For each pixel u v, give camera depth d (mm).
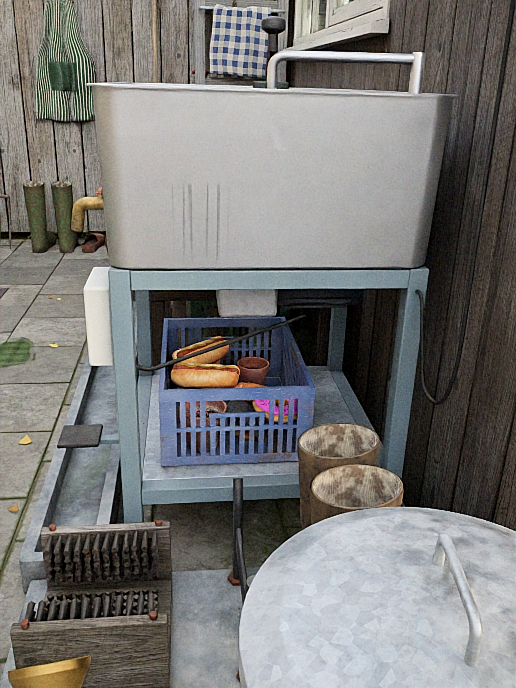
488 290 1049
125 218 986
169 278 1034
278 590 584
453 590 561
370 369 1725
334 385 1620
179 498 1197
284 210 1010
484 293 1057
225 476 1233
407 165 1004
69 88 3463
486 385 1055
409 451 1429
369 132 976
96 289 1048
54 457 1468
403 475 1472
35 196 3355
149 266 1021
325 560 613
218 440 1317
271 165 979
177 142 949
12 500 1453
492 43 1012
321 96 947
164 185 972
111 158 951
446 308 1215
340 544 636
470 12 1088
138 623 903
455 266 1169
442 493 1246
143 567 1126
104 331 1076
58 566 1054
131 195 972
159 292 1699
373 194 1016
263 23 995
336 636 525
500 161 995
